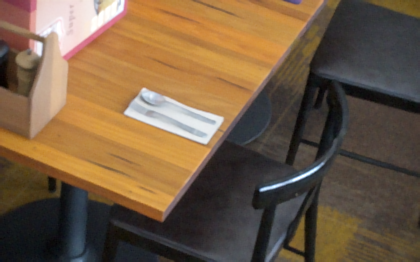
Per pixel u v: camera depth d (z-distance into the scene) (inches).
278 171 121.96
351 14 146.68
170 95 111.63
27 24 105.38
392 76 137.48
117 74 113.16
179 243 112.47
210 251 111.99
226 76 115.03
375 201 148.27
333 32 143.21
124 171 102.55
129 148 104.99
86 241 135.05
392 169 141.96
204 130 107.96
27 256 132.37
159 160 104.22
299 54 171.09
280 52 119.27
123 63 114.64
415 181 152.21
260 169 121.83
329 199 147.52
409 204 148.61
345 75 136.83
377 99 137.25
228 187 119.07
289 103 161.77
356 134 158.27
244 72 115.89
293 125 158.13
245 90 113.65
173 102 110.54
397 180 151.94
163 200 100.30
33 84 101.55
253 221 115.68
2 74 105.90
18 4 104.71
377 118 161.56
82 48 115.73
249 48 119.16
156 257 135.01
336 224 144.13
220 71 115.54
